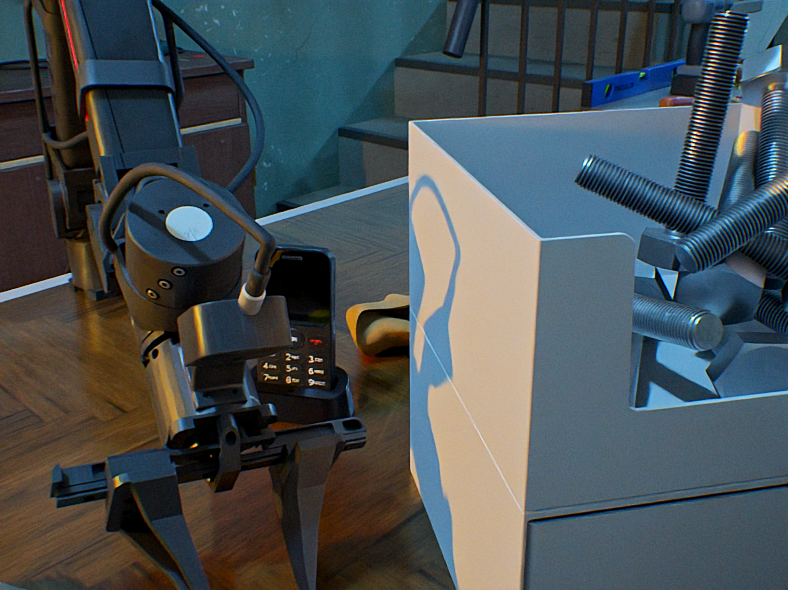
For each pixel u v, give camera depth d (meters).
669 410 0.326
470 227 0.367
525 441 0.320
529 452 0.320
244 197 1.967
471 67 2.533
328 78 2.558
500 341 0.339
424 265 0.464
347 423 0.502
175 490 0.417
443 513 0.473
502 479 0.354
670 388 0.408
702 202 0.407
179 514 0.420
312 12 2.448
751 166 0.459
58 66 0.670
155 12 2.094
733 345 0.373
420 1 2.758
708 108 0.430
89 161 0.745
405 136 2.509
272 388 0.618
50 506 0.530
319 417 0.609
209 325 0.393
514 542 0.345
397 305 0.696
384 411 0.630
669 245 0.441
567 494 0.332
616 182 0.409
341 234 1.003
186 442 0.457
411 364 0.525
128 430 0.610
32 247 1.627
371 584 0.463
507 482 0.347
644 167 0.509
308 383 0.616
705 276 0.401
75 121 0.710
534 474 0.325
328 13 2.492
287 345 0.409
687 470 0.339
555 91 1.830
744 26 0.418
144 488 0.409
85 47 0.521
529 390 0.310
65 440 0.599
